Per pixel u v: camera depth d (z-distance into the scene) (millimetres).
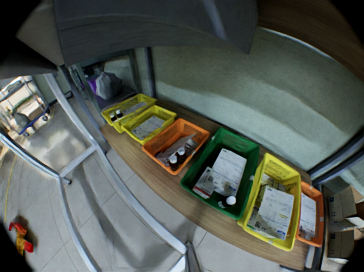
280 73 348
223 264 300
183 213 363
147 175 468
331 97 214
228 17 70
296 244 203
